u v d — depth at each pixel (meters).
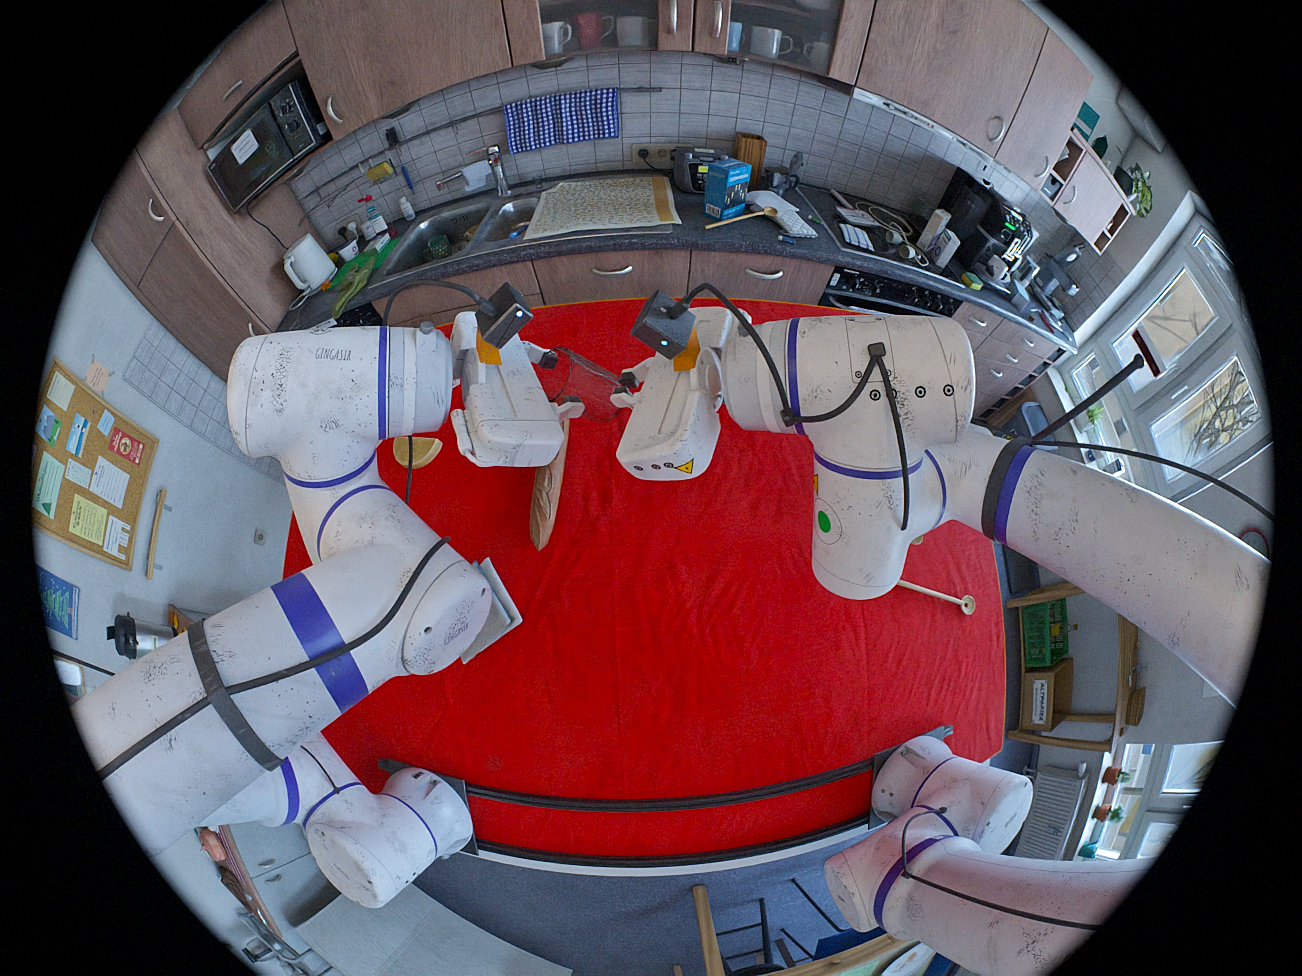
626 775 0.497
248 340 0.129
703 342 0.324
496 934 0.711
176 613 0.436
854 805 0.450
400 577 0.196
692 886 0.920
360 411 0.203
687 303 0.248
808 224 0.851
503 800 0.451
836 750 0.500
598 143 0.861
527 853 0.409
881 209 0.964
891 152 0.744
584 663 0.569
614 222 0.819
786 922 0.777
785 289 0.955
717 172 0.683
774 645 0.578
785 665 0.565
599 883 0.925
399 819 0.298
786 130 0.777
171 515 0.532
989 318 0.882
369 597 0.171
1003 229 0.607
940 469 0.255
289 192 0.558
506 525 0.652
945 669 0.538
